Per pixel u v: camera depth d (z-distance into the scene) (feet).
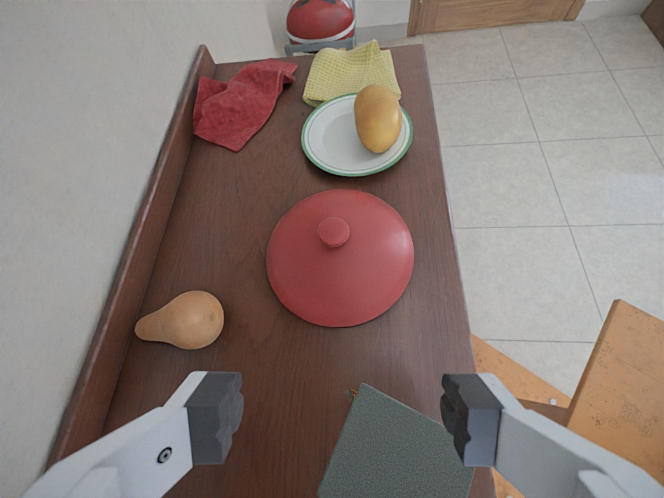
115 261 1.200
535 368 3.393
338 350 1.086
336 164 1.393
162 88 1.499
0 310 0.820
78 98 1.055
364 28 6.120
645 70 5.104
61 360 0.982
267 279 1.242
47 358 0.939
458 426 0.255
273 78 1.661
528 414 0.224
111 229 1.184
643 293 3.595
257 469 0.958
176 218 1.437
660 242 3.831
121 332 1.150
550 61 5.470
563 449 0.193
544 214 4.189
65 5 1.013
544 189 4.357
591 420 1.148
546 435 0.202
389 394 1.005
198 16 1.840
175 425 0.225
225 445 0.249
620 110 4.805
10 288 0.844
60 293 0.982
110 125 1.187
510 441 0.226
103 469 0.175
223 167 1.544
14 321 0.852
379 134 1.255
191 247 1.355
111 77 1.195
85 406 0.999
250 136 1.599
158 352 1.163
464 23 5.991
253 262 1.284
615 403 1.162
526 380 3.319
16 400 0.854
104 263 1.150
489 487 0.871
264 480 0.943
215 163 1.563
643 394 1.163
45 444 0.929
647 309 3.515
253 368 1.095
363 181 1.399
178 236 1.390
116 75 1.219
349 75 1.672
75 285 1.033
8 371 0.836
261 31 2.996
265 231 1.345
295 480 0.934
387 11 5.836
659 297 3.555
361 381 1.033
